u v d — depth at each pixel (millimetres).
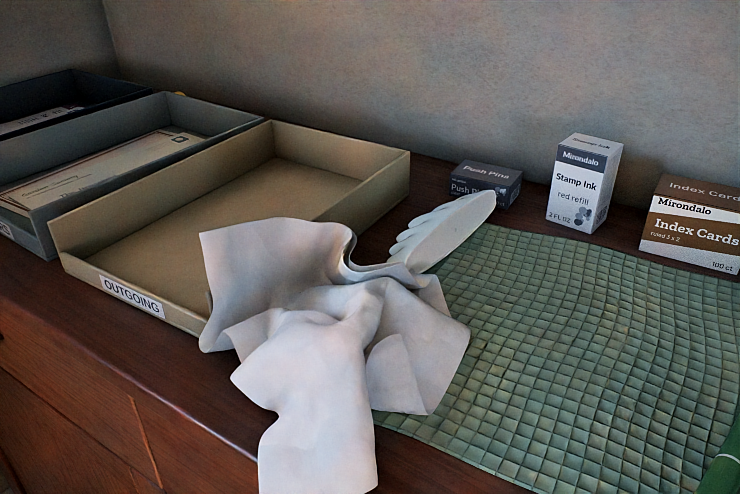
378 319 388
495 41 634
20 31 898
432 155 751
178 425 404
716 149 559
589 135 623
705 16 515
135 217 580
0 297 509
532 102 642
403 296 421
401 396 376
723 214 498
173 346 447
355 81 767
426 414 377
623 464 351
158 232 584
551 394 400
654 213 529
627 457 355
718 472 326
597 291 498
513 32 618
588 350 436
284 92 849
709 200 507
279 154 733
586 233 581
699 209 507
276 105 871
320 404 339
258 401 382
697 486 338
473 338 449
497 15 620
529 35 610
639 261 535
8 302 502
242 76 884
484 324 463
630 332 453
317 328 366
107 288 499
